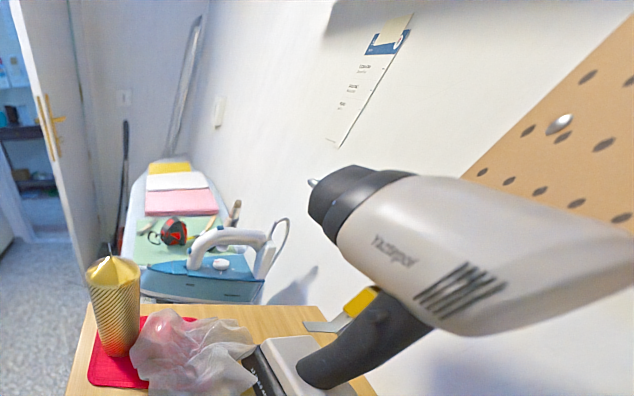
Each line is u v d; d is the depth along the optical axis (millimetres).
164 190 818
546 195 152
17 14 804
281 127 491
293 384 214
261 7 603
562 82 147
